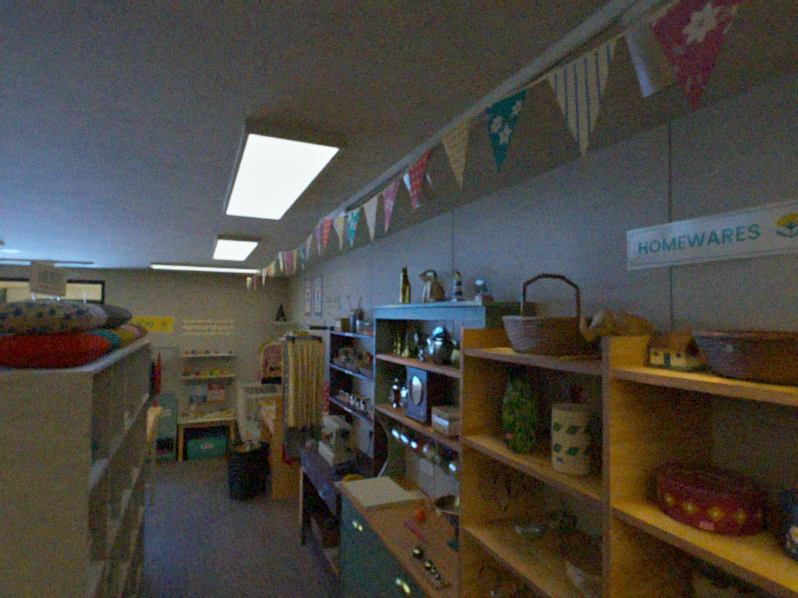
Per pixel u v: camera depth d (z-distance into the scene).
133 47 0.961
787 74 1.034
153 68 1.043
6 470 1.383
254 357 6.559
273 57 0.993
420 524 2.146
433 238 2.578
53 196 2.210
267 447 4.694
